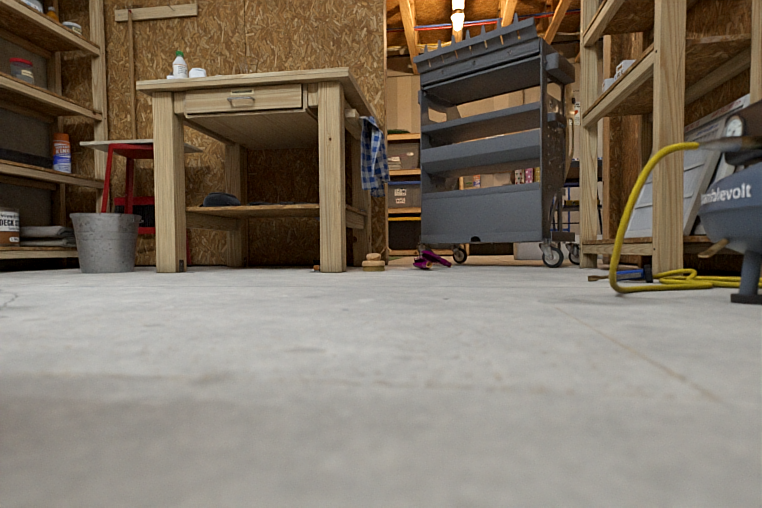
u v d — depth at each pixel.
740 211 0.723
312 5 2.700
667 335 0.498
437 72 2.473
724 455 0.214
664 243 1.307
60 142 2.725
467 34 2.285
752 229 0.714
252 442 0.230
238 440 0.233
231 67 2.785
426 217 2.547
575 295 0.913
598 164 3.356
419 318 0.630
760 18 1.263
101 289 1.183
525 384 0.323
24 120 2.741
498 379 0.334
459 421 0.255
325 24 2.690
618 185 2.461
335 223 1.899
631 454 0.214
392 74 6.183
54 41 2.733
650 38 1.990
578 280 1.321
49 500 0.181
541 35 5.161
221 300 0.887
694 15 1.727
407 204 5.751
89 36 2.925
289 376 0.349
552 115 2.190
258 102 1.935
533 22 2.095
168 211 2.014
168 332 0.545
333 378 0.342
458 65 2.393
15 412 0.281
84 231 2.058
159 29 2.851
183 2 2.823
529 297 0.883
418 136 5.612
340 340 0.484
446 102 2.752
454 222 2.437
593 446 0.223
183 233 2.077
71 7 2.939
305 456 0.214
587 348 0.436
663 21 1.297
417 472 0.198
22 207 2.720
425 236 2.545
